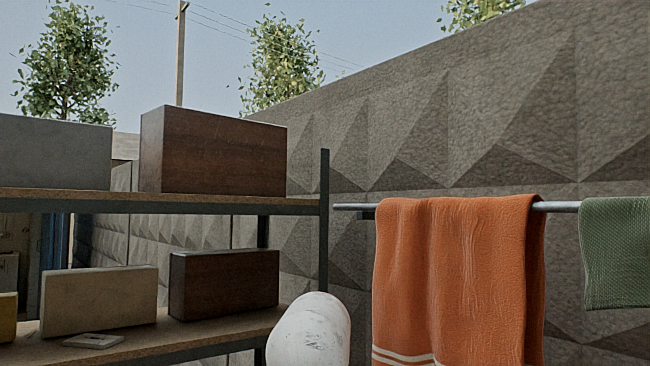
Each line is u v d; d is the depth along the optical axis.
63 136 0.931
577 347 0.787
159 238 3.050
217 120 1.104
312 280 1.492
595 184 0.776
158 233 3.118
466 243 0.694
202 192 1.068
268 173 1.210
